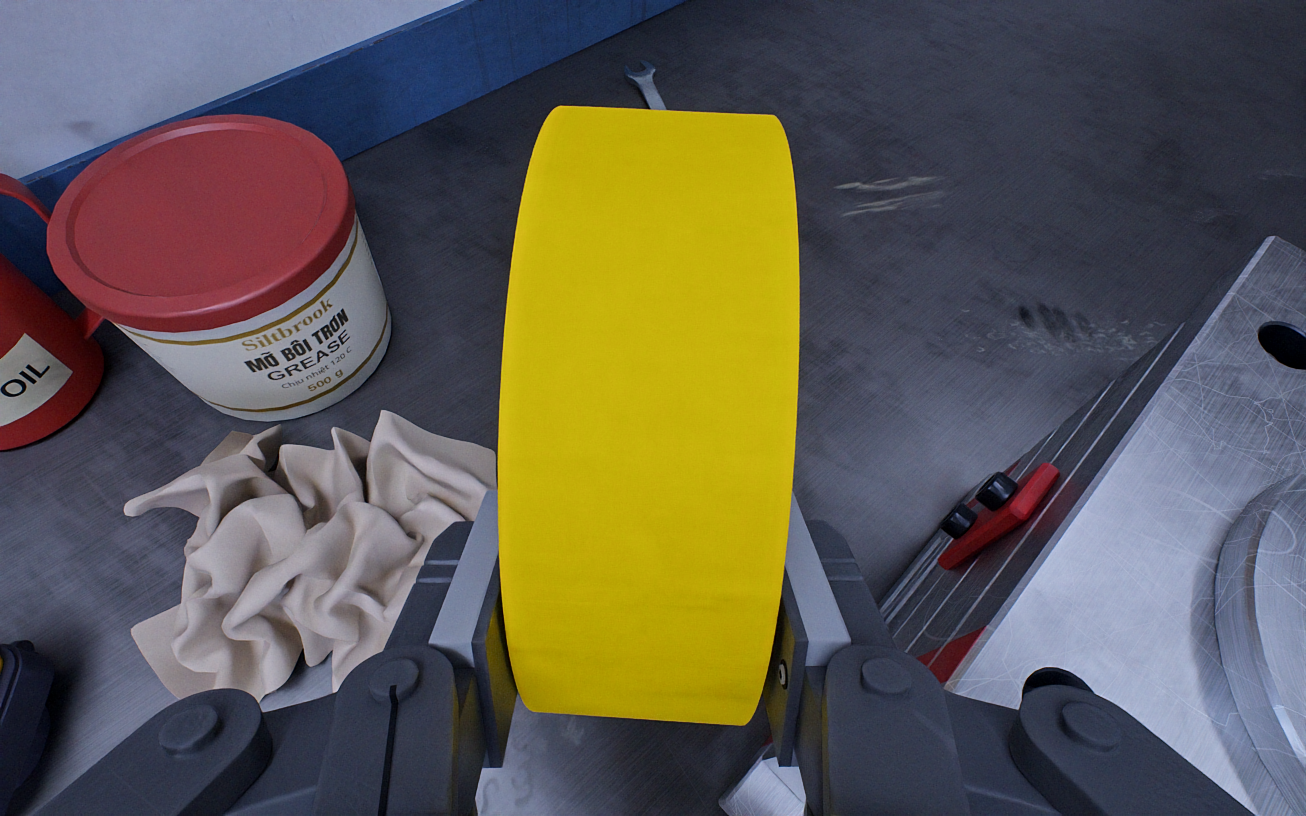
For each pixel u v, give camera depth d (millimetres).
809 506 321
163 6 313
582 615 86
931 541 307
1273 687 115
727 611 85
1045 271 402
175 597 288
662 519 81
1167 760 63
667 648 88
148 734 67
